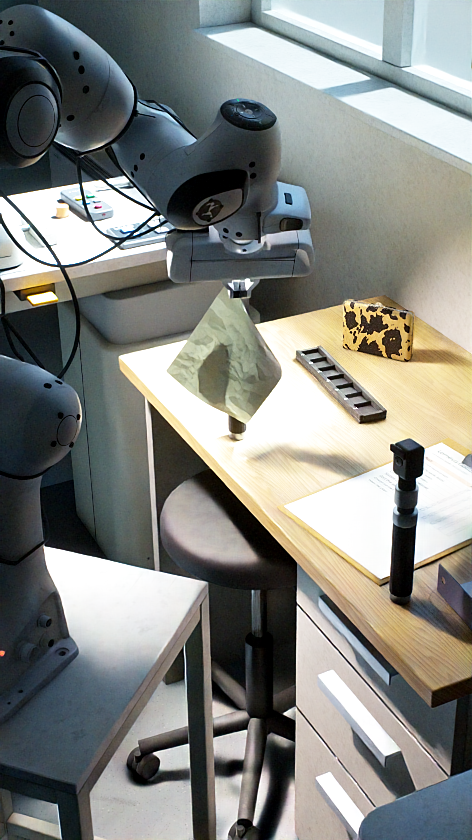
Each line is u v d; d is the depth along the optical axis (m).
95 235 2.519
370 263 2.500
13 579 1.467
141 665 1.526
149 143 1.575
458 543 1.729
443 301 2.298
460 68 2.350
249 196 1.614
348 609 1.636
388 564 1.690
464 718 1.554
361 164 2.443
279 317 2.927
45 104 1.205
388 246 2.424
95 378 2.674
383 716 1.724
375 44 2.587
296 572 2.022
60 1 3.766
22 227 2.505
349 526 1.767
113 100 1.357
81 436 2.876
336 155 2.521
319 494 1.838
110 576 1.680
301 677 1.952
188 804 2.318
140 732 2.480
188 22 2.997
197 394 1.948
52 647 1.538
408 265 2.376
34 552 1.479
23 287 2.368
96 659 1.537
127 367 2.212
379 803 1.802
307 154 2.627
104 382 2.629
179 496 2.177
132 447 2.689
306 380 2.150
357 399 2.078
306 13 2.806
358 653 1.749
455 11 2.324
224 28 2.936
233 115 1.551
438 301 2.313
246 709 2.362
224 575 2.023
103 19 3.487
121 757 2.422
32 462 1.343
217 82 2.932
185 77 3.086
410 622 1.592
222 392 1.921
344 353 2.235
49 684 1.500
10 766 1.388
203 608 1.665
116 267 2.437
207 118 3.027
